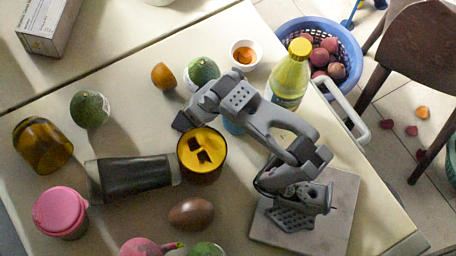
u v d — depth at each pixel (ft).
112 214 2.971
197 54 3.399
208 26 3.484
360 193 3.112
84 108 2.912
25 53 3.322
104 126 3.169
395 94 6.602
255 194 3.068
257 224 2.949
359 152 3.211
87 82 3.273
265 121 2.317
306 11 6.994
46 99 3.212
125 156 3.106
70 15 3.315
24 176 3.022
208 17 3.560
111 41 3.395
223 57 3.402
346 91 5.384
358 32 6.919
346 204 3.026
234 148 3.169
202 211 2.818
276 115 2.331
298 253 2.941
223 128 3.214
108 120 3.186
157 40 3.449
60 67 3.300
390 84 6.652
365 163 3.186
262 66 3.395
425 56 4.440
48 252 2.870
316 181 3.012
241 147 3.174
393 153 6.296
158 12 3.501
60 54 3.290
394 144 6.342
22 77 3.258
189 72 3.097
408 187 6.144
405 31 4.333
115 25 3.442
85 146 3.114
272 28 6.858
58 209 2.588
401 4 5.424
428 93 6.638
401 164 6.249
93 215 2.962
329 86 3.432
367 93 5.478
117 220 2.960
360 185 3.131
